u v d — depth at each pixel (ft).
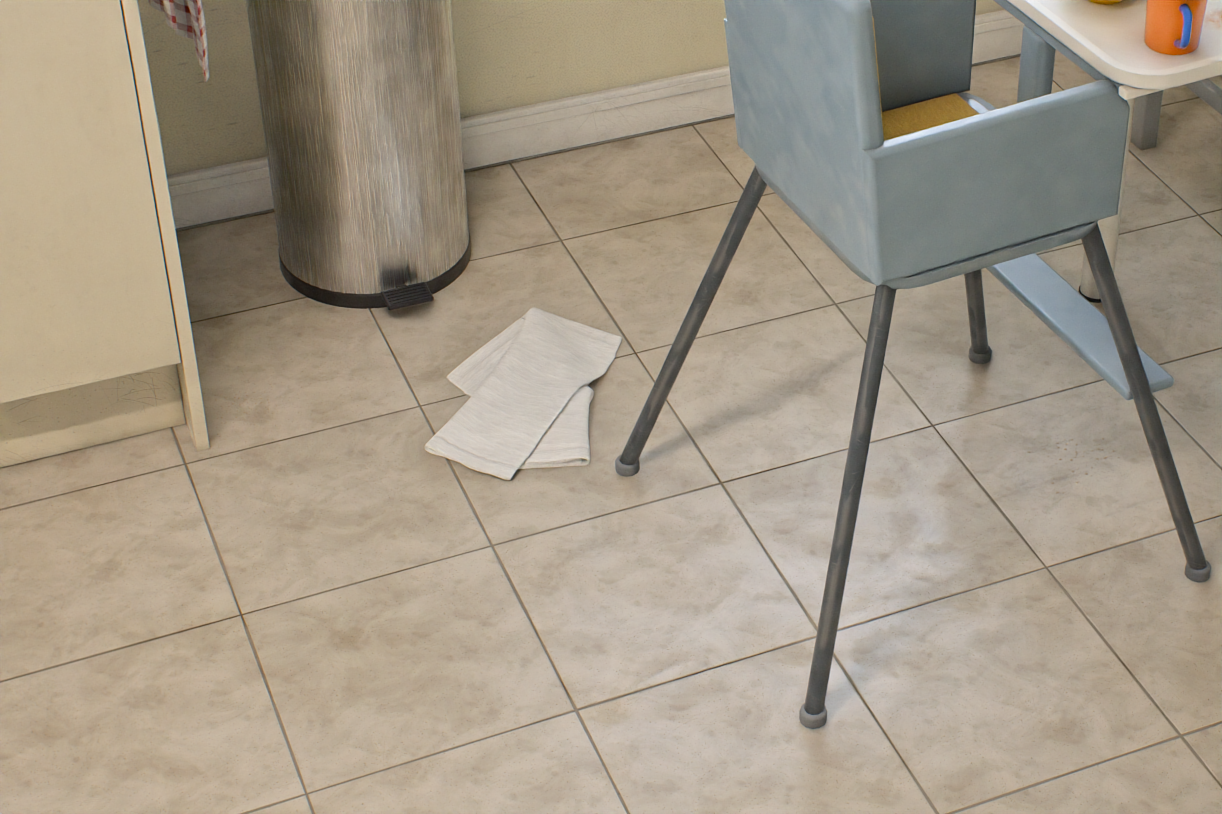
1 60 9.173
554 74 12.545
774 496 10.364
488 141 12.534
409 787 8.892
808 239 12.105
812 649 9.559
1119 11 9.085
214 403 10.832
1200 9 8.704
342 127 10.910
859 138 8.249
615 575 9.905
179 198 11.930
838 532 8.976
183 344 10.204
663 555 10.018
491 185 12.465
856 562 10.011
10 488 10.301
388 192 11.156
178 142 11.815
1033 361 11.259
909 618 9.728
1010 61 13.750
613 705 9.269
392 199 11.185
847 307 11.600
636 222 12.199
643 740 9.116
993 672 9.476
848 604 9.789
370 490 10.336
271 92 10.973
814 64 8.364
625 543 10.078
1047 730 9.215
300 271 11.506
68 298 9.848
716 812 8.818
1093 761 9.085
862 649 9.567
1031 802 8.900
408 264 11.426
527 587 9.831
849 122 8.265
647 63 12.764
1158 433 9.586
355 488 10.345
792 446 10.664
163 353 10.186
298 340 11.257
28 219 9.579
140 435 10.625
